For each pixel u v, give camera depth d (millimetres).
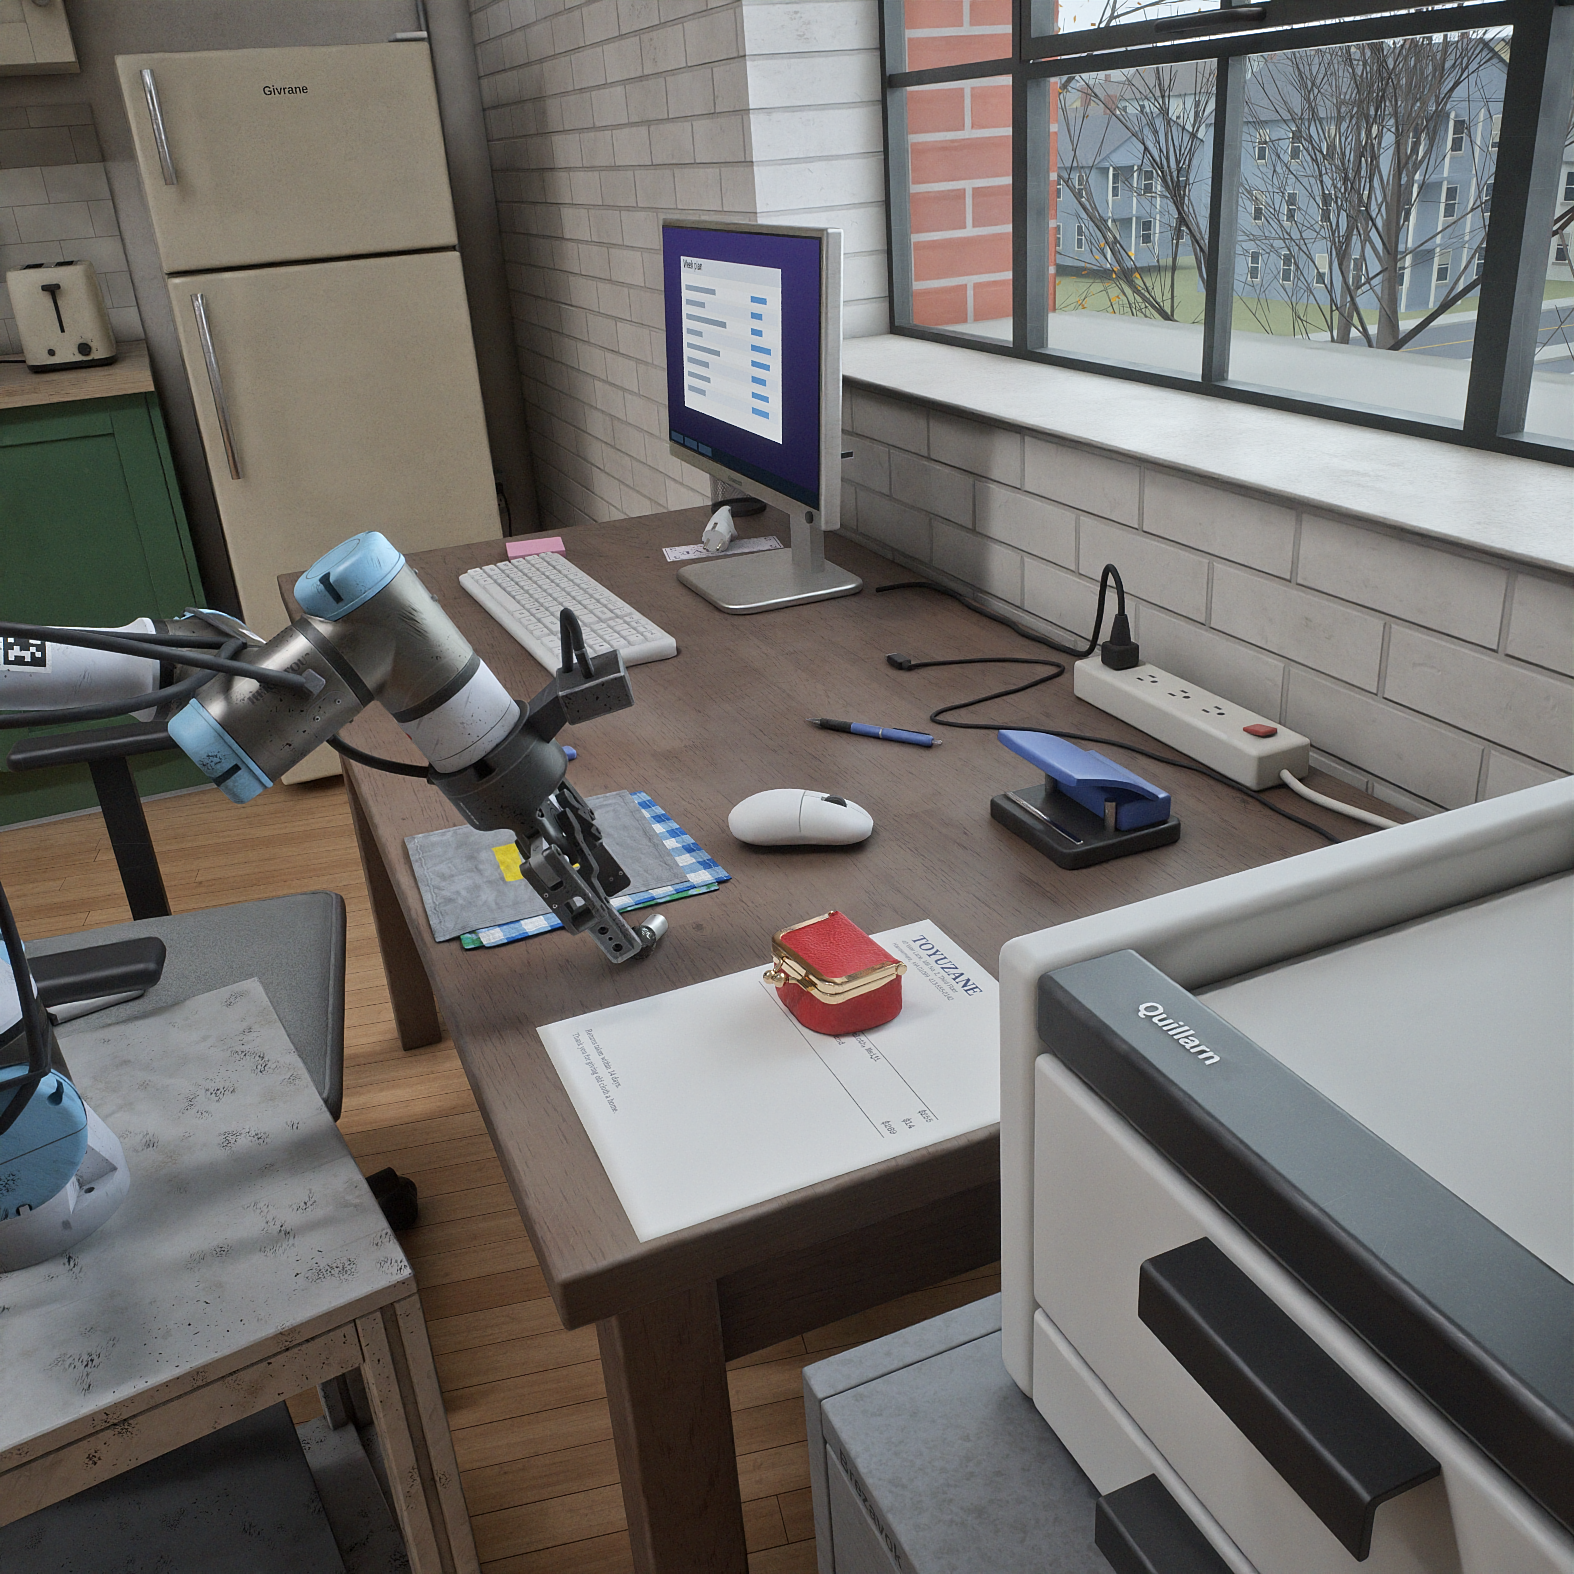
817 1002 876
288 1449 1231
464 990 956
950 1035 871
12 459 2791
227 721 790
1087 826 1080
